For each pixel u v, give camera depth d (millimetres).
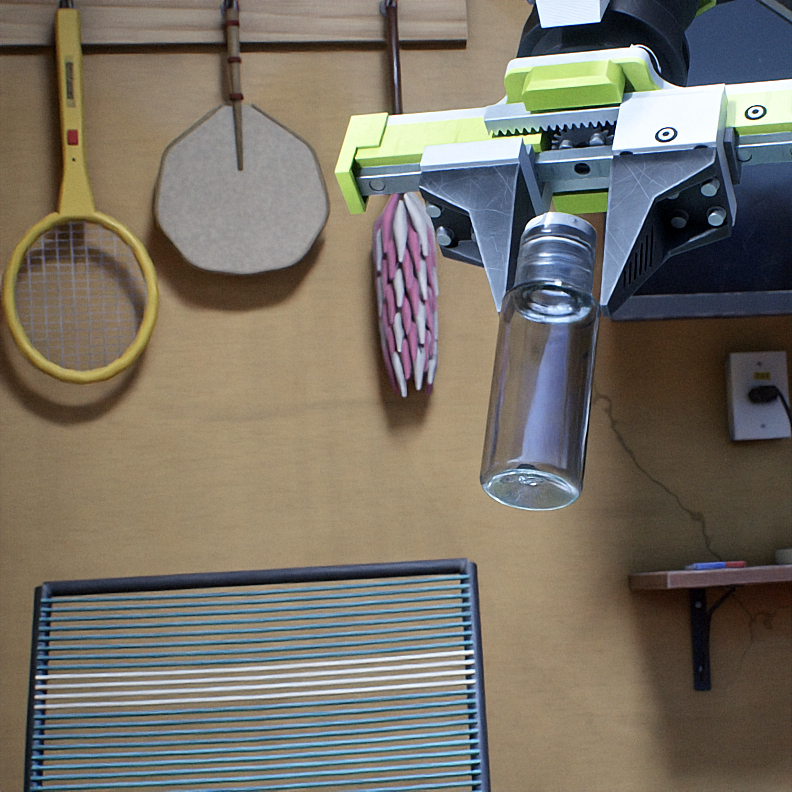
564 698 3078
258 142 2984
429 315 2990
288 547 3017
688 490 3125
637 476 3112
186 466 2997
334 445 3035
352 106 3062
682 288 2751
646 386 3120
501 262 767
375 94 3069
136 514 2982
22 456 2958
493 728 3058
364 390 3047
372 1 3056
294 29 3034
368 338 3051
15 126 2977
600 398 3107
